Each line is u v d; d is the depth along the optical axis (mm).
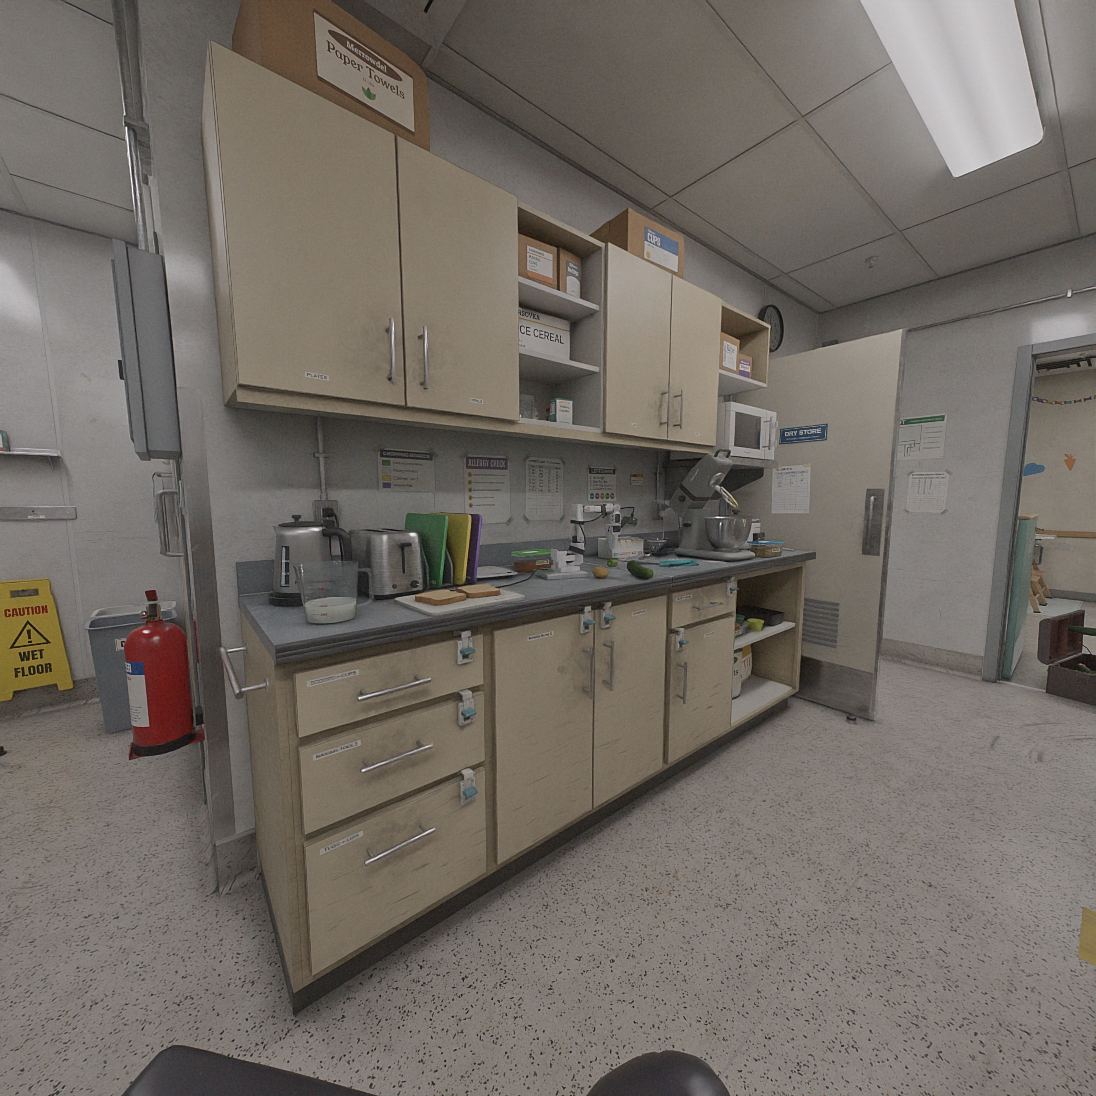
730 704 2131
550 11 1419
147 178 2101
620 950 1247
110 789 1941
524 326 1741
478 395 1477
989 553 3035
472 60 1574
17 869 1533
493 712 1304
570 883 1460
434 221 1341
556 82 1655
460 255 1400
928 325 3175
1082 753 2223
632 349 1907
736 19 1443
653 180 2156
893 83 1668
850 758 2163
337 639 984
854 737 2352
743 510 2986
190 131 1251
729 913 1358
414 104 1316
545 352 1806
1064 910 1382
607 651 1570
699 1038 1048
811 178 2148
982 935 1300
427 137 1350
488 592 1319
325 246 1171
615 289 1817
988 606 3057
